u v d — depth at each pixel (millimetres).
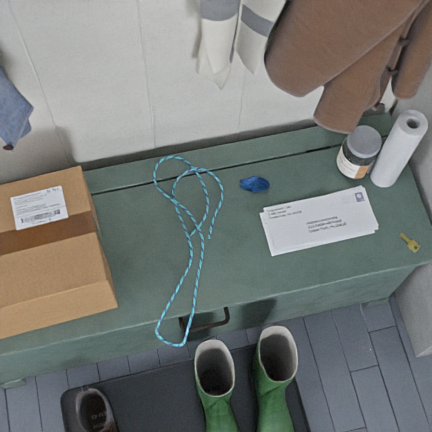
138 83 1404
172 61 1361
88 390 1715
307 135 1678
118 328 1489
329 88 1308
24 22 1164
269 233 1578
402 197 1622
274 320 1875
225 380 1752
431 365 1925
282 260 1556
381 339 1950
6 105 1111
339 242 1576
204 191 1615
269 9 1171
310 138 1675
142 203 1600
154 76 1394
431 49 1218
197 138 1673
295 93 1340
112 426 1732
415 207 1613
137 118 1526
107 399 1747
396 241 1580
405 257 1566
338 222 1588
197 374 1658
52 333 1481
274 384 1571
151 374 1893
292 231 1577
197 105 1534
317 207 1601
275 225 1581
